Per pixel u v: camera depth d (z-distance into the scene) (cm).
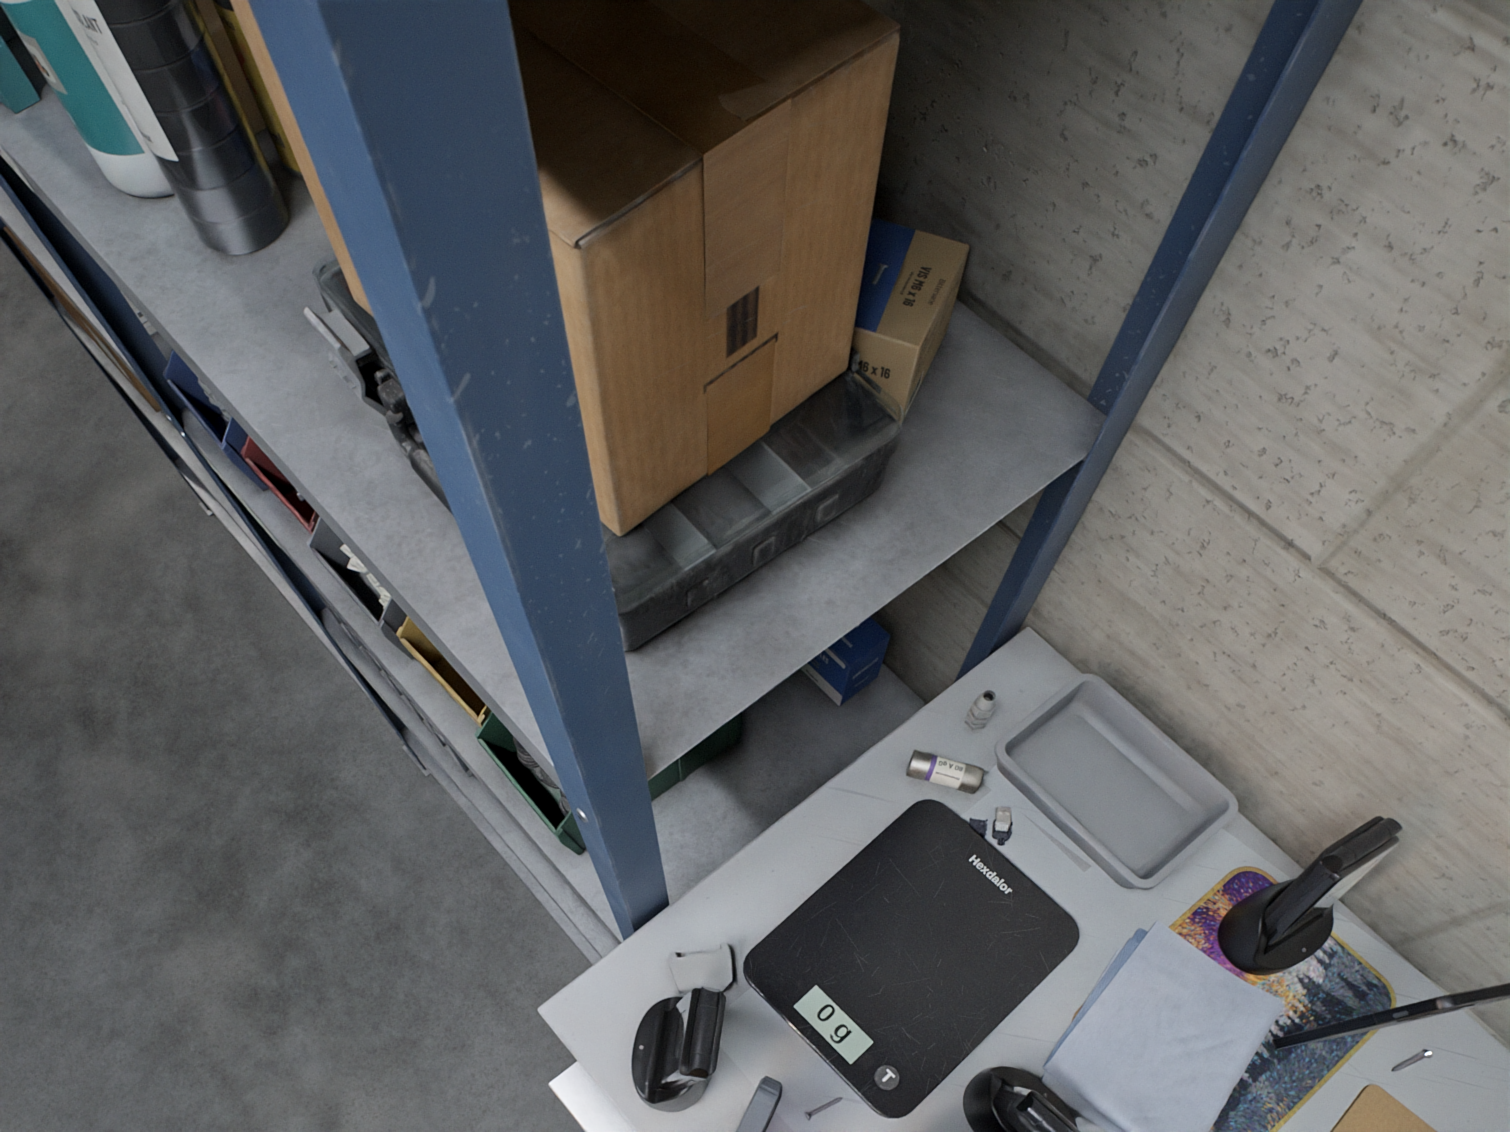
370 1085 160.2
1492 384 36.6
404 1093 159.7
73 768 179.9
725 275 34.2
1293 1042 55.4
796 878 62.0
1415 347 37.8
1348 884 52.9
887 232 48.5
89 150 55.7
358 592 90.6
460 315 18.5
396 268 17.4
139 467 202.8
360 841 174.5
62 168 58.0
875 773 64.3
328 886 171.7
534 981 165.7
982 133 46.5
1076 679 63.0
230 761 180.0
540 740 45.1
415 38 14.3
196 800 177.5
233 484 95.4
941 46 45.2
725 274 34.2
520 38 31.8
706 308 34.8
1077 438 50.5
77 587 193.1
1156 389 48.1
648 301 32.7
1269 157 36.7
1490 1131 56.5
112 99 51.7
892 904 59.4
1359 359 39.7
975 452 50.3
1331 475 43.9
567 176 29.8
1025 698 66.1
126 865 173.5
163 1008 164.9
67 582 193.5
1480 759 47.2
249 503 94.6
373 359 46.8
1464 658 44.5
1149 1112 56.1
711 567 43.5
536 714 37.3
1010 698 66.1
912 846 60.7
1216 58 36.8
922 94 47.7
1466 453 38.9
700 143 29.7
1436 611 44.1
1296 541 47.4
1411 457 40.6
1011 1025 58.8
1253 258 40.4
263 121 58.6
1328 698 52.0
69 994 165.9
